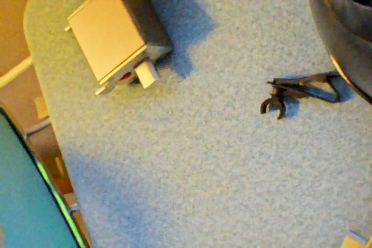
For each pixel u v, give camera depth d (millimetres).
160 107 483
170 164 481
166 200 483
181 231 478
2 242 258
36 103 1063
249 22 447
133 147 496
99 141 511
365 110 411
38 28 537
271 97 434
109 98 505
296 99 433
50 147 1444
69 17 483
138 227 496
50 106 534
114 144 504
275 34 438
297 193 435
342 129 419
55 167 1562
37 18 537
